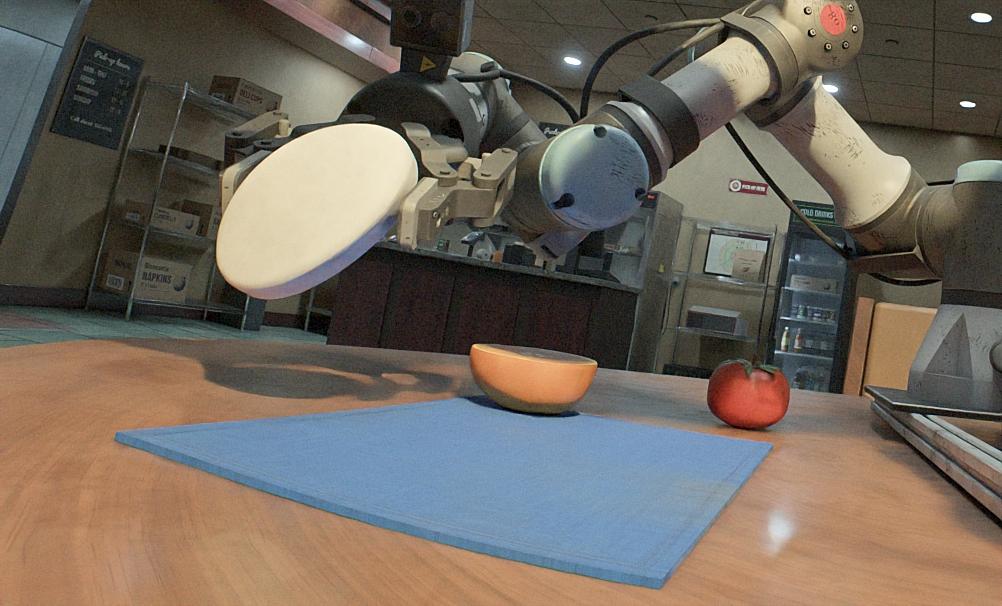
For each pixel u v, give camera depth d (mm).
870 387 695
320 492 183
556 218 439
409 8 393
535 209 458
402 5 392
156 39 4699
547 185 424
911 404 556
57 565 106
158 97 4787
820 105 679
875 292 7308
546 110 7780
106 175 4377
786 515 284
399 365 498
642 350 6742
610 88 7651
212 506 153
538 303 4674
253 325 5603
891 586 214
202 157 4895
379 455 239
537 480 258
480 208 344
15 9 5039
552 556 182
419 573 155
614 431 394
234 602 112
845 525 282
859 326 1473
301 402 300
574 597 165
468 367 574
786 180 7575
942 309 654
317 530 162
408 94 384
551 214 442
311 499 177
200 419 223
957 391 599
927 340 647
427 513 192
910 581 221
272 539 147
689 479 308
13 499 126
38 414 176
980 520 320
